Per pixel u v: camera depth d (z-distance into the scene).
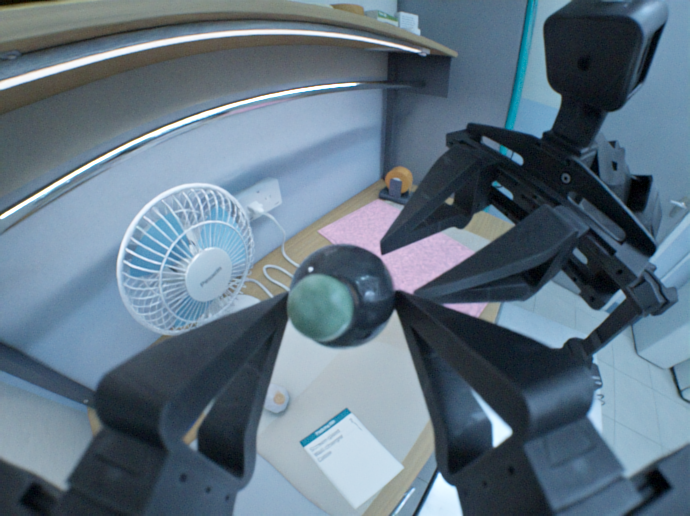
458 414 0.058
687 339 0.623
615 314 0.276
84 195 0.243
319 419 0.354
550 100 0.927
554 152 0.094
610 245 0.068
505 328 0.054
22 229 0.172
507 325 0.631
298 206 0.691
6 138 0.123
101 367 0.341
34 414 0.189
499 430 0.414
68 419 0.254
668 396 0.660
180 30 0.126
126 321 0.378
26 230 0.178
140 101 0.255
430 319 0.069
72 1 0.065
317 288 0.063
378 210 0.804
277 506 0.236
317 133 0.614
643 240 0.059
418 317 0.078
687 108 0.424
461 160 0.115
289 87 0.472
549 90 0.897
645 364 0.856
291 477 0.277
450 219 0.135
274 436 0.328
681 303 0.689
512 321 0.639
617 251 0.065
